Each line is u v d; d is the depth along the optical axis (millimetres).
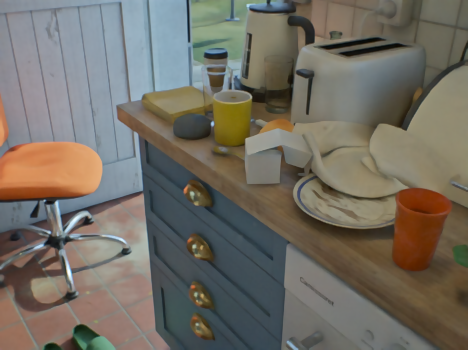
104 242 2313
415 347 708
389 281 692
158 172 1274
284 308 960
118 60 2352
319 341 881
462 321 628
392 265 722
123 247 2226
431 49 1216
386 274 705
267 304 1045
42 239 2326
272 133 921
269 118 1200
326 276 823
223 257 1141
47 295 2001
